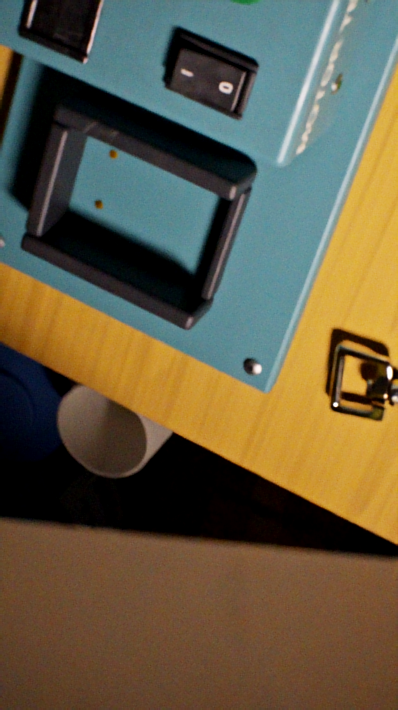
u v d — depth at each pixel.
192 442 1.227
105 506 1.195
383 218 0.632
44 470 1.159
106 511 1.196
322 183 0.621
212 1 0.534
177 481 1.251
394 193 0.625
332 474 0.700
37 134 0.667
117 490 1.215
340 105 0.602
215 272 0.648
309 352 0.676
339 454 0.694
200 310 0.651
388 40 0.581
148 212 0.662
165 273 0.667
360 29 0.566
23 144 0.673
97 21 0.555
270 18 0.528
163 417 0.726
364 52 0.587
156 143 0.617
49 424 1.048
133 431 1.019
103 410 1.018
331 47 0.532
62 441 1.060
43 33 0.568
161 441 0.975
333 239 0.646
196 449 1.228
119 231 0.672
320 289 0.660
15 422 1.051
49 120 0.661
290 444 0.702
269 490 1.203
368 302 0.653
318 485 0.706
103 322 0.715
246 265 0.653
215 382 0.704
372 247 0.640
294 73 0.534
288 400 0.692
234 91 0.541
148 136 0.620
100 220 0.674
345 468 0.696
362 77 0.593
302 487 0.710
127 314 0.690
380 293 0.648
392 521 0.698
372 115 0.599
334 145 0.611
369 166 0.624
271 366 0.671
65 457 1.183
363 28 0.570
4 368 1.041
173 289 0.657
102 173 0.662
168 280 0.663
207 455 1.227
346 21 0.532
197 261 0.662
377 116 0.607
